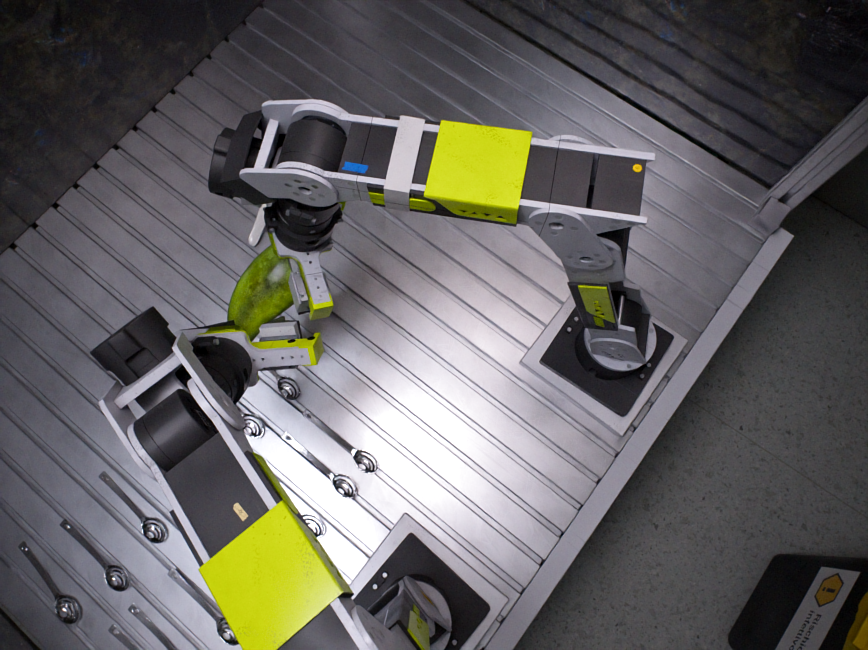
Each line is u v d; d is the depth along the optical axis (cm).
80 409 90.3
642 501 152.6
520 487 85.6
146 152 102.3
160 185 100.5
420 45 106.9
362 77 105.4
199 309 94.2
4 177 90.0
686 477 154.0
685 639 143.7
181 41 101.1
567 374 86.6
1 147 86.7
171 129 103.4
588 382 86.2
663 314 92.1
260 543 40.4
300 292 63.9
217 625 80.8
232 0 104.6
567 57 103.9
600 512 84.7
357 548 83.9
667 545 149.6
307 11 109.6
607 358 80.2
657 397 88.8
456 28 107.7
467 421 89.6
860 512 150.6
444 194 47.1
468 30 108.6
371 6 109.6
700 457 155.2
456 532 84.2
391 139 49.3
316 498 85.9
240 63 106.8
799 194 89.5
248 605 38.9
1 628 79.6
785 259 169.6
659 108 99.5
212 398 44.9
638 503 152.5
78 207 99.7
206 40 105.3
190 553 84.3
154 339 49.6
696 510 151.7
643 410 88.2
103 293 95.4
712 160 99.2
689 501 152.3
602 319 66.6
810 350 162.2
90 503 86.5
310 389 90.3
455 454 88.3
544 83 104.1
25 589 83.5
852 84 75.4
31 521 86.0
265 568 39.7
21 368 92.3
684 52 87.7
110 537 85.1
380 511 85.2
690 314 92.0
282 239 63.1
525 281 95.4
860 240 170.6
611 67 99.2
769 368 161.2
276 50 107.4
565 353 87.4
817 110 81.3
